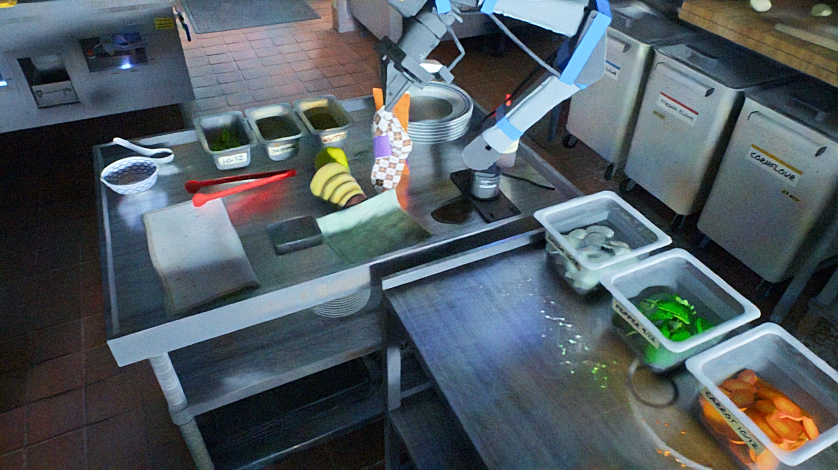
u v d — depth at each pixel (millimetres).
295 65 3722
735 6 1997
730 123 2119
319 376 1506
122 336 847
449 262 1000
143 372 1841
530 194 1214
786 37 1774
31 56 2249
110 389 1788
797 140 1809
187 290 953
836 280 1833
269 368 1231
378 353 1620
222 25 4211
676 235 2476
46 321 1991
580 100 2769
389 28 3516
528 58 3936
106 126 3039
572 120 2867
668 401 813
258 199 1169
